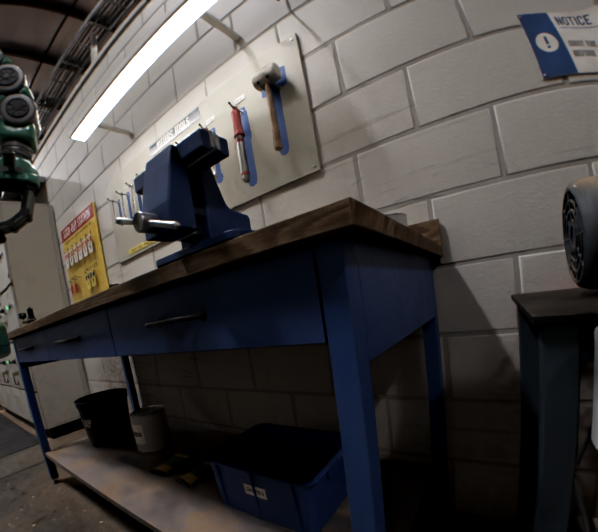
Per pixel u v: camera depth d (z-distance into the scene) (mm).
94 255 2125
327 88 961
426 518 993
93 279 2153
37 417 1604
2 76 453
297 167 1080
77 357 968
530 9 552
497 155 735
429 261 836
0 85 456
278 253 431
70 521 1268
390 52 819
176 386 1840
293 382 1300
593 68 517
